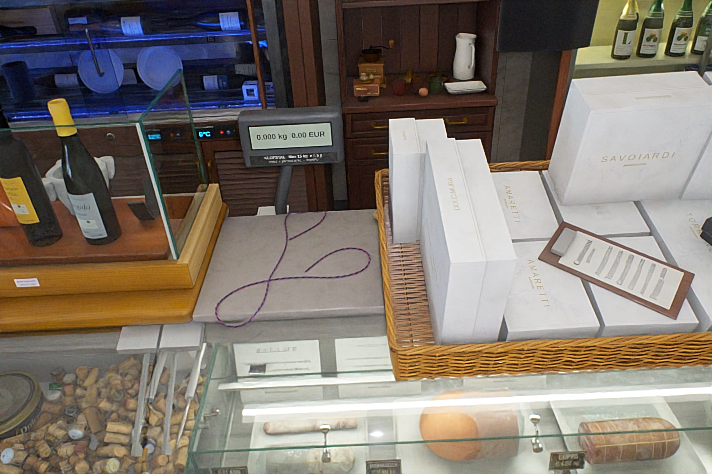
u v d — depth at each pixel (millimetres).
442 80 2771
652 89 889
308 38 2186
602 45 2809
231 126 2376
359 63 2700
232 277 1085
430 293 936
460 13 2747
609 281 874
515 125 3098
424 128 971
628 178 963
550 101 2646
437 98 2580
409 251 1128
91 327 1013
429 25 2776
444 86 2710
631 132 892
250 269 1104
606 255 911
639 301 846
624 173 954
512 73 2936
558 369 876
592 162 933
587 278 881
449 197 791
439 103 2538
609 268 892
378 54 2681
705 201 994
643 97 875
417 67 2890
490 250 722
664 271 883
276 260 1125
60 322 1002
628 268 890
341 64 2495
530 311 847
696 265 895
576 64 2580
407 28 2782
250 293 1041
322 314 1001
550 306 852
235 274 1092
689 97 869
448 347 815
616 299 855
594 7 2289
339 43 2445
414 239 1070
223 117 2397
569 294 866
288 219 1253
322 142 1197
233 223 1250
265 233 1209
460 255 715
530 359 850
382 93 2671
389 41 2669
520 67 2919
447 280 742
